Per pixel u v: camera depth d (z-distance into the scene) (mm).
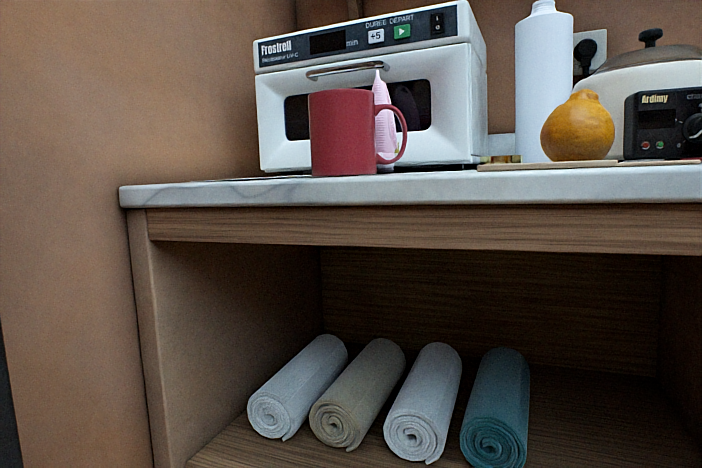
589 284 845
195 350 656
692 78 450
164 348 598
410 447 615
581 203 365
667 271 758
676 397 706
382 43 625
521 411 615
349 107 478
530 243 391
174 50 666
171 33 660
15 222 455
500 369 706
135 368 601
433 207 421
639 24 773
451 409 667
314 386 737
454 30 582
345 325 1066
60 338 501
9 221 449
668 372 746
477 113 663
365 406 658
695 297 635
